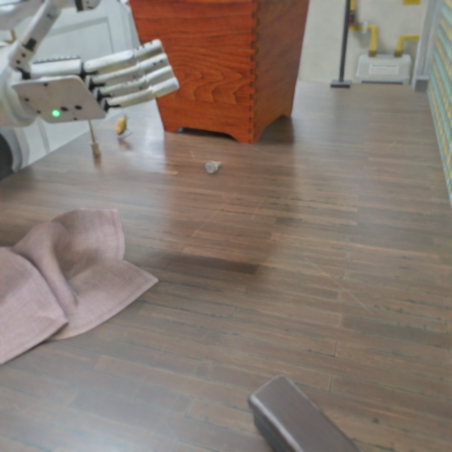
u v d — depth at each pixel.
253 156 0.886
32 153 1.745
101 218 0.651
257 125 0.931
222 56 0.857
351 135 0.963
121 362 0.440
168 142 0.978
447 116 0.833
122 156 0.918
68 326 0.484
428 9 1.164
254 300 0.511
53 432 0.377
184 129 1.049
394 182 0.757
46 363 0.444
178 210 0.706
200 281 0.546
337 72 2.100
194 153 0.914
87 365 0.439
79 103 0.501
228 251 0.600
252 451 0.354
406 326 0.465
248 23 0.794
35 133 1.751
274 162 0.855
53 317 0.478
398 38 1.878
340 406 0.386
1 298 0.514
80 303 0.516
